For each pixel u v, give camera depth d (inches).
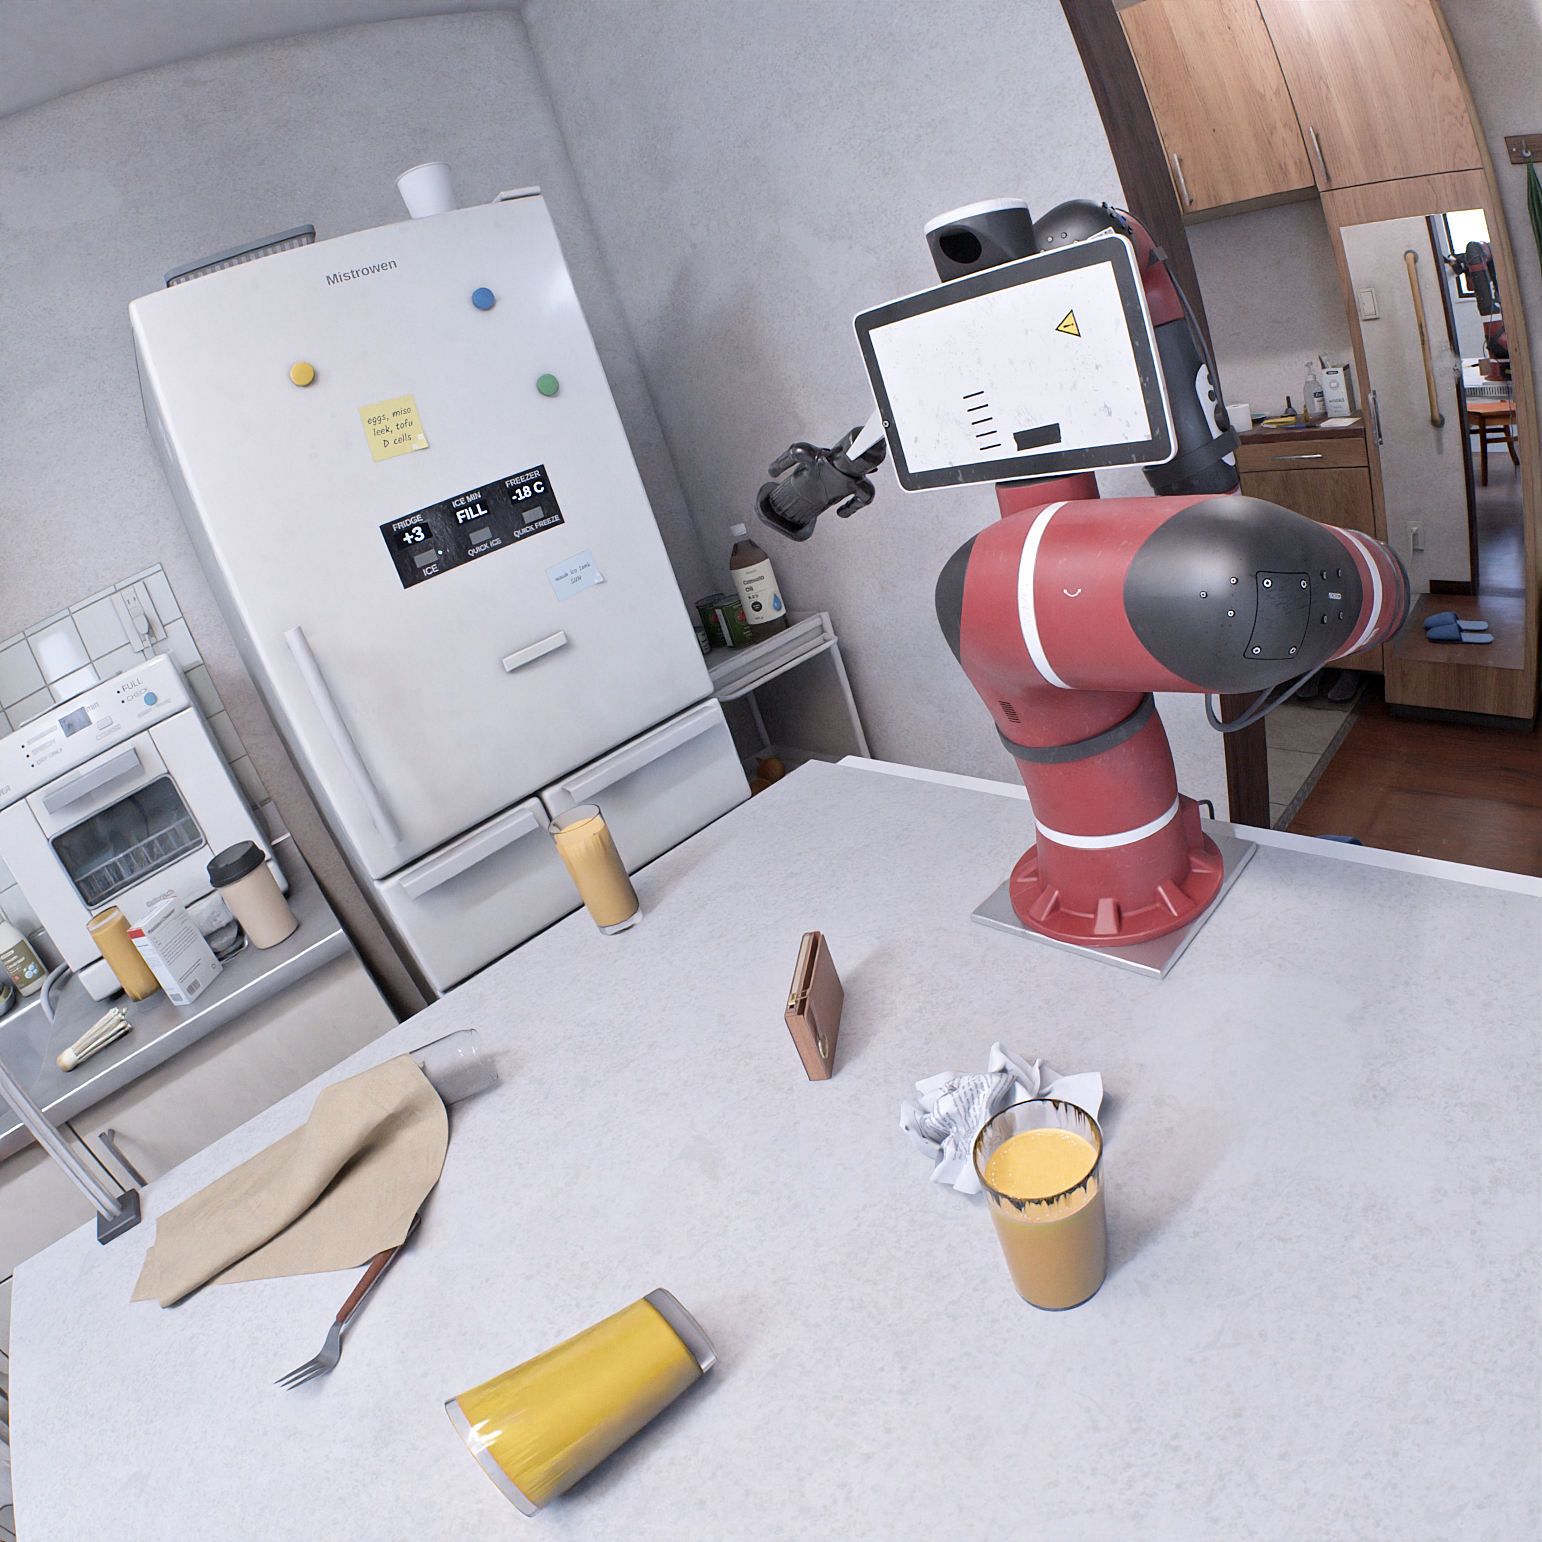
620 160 63.53
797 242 55.20
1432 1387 11.68
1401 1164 16.91
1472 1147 16.26
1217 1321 15.51
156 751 43.04
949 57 39.43
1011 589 21.89
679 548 81.74
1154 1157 20.33
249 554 36.26
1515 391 60.77
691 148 57.28
